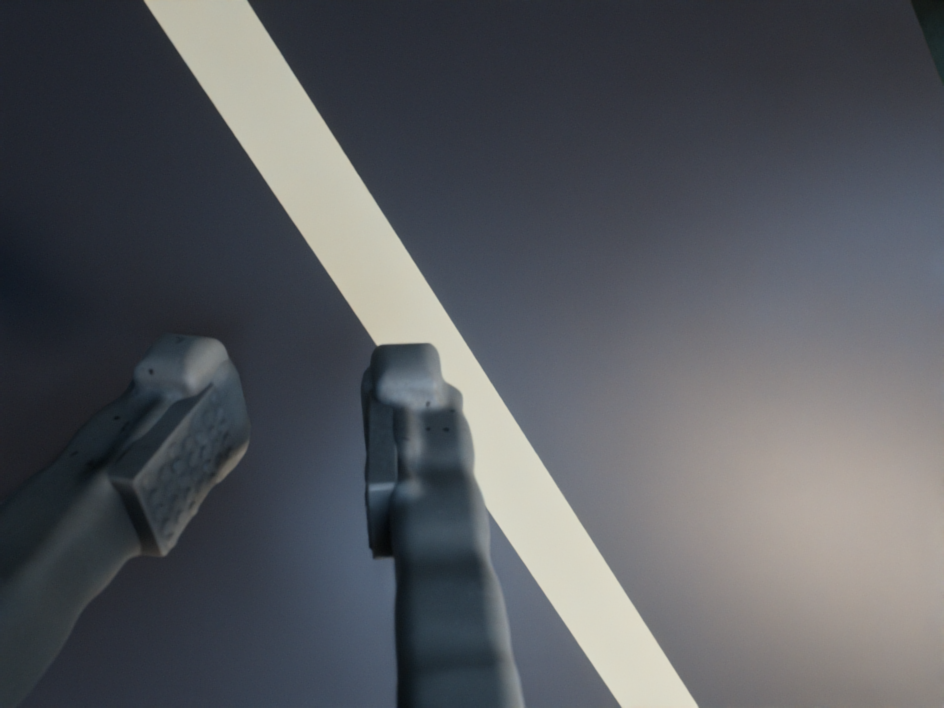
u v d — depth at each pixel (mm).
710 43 254
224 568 210
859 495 291
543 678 248
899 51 283
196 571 207
